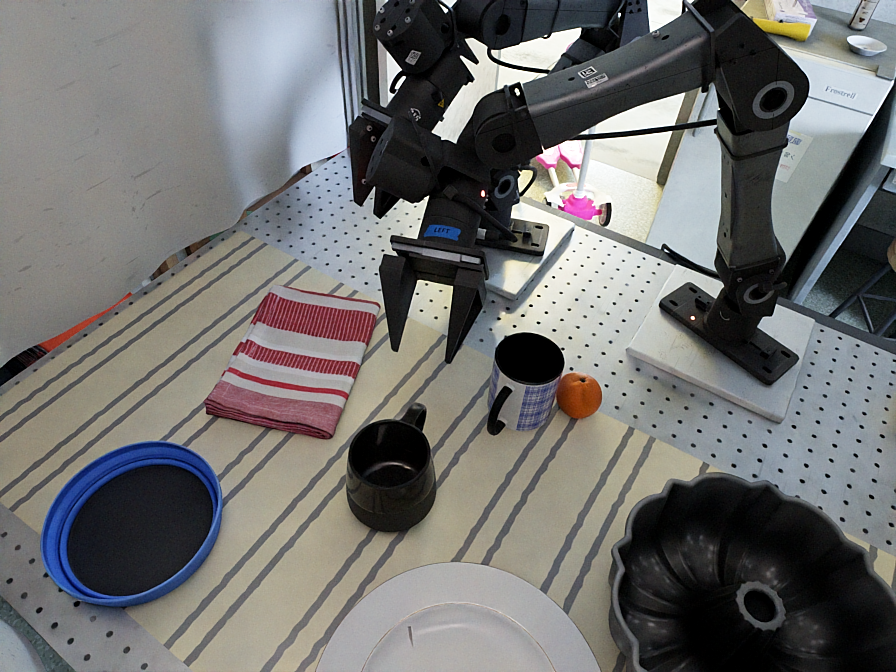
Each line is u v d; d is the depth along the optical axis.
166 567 0.614
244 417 0.728
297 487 0.684
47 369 0.784
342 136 1.142
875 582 0.537
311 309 0.854
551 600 0.585
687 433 0.752
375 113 0.709
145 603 0.593
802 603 0.599
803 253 2.298
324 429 0.713
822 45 1.709
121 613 0.587
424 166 0.616
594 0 0.753
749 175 0.624
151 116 0.803
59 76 0.670
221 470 0.695
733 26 0.500
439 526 0.659
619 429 0.751
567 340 0.850
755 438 0.750
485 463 0.713
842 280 2.301
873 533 0.668
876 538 0.664
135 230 0.852
